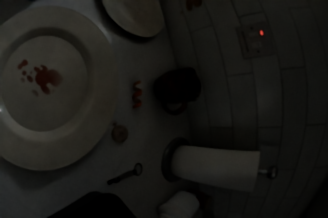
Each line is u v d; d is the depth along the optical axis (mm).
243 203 358
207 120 392
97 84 203
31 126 123
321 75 137
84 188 176
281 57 207
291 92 210
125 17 258
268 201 283
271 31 202
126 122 262
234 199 384
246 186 198
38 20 111
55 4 137
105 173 213
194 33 336
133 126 274
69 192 153
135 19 281
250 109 296
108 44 213
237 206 379
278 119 247
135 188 259
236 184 213
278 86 231
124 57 265
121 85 258
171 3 343
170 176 335
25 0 83
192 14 317
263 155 290
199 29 322
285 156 241
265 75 248
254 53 245
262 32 213
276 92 238
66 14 146
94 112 196
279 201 250
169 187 347
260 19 208
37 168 110
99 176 203
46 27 127
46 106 144
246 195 346
